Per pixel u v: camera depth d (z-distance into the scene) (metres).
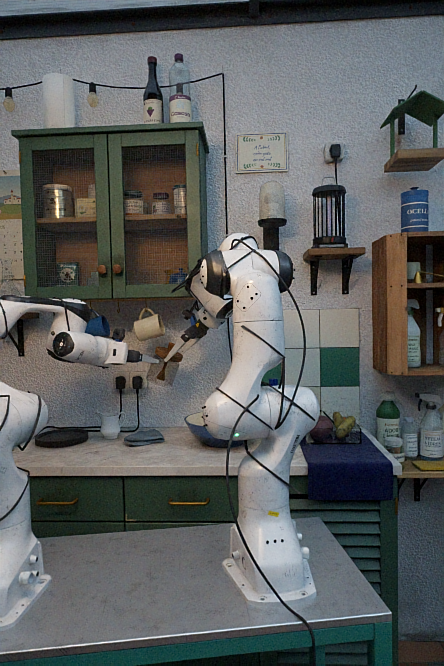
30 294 1.615
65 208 1.681
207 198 1.815
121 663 0.793
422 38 1.744
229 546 1.101
